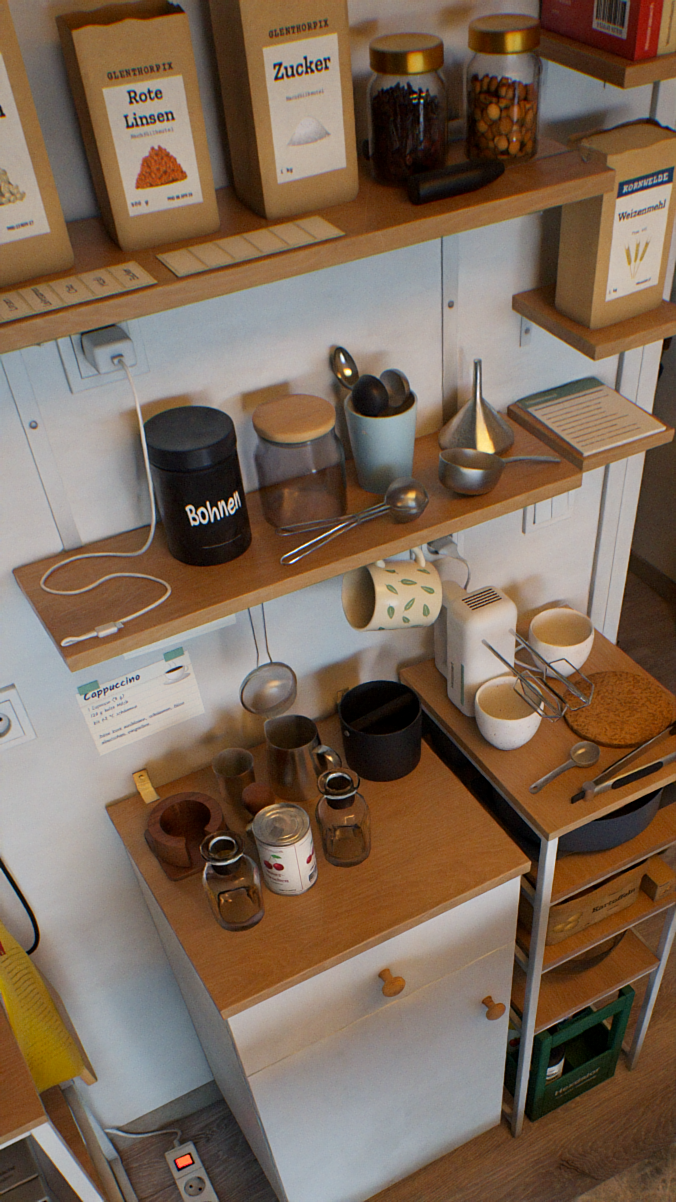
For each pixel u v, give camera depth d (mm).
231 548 1089
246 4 785
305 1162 1602
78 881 1472
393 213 904
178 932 1257
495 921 1391
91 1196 1257
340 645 1423
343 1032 1384
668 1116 2014
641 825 1418
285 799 1385
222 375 1081
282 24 806
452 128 1003
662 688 1448
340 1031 1378
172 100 806
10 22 726
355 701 1405
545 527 1470
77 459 1062
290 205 898
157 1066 1896
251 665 1366
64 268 846
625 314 1135
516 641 1521
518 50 900
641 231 1076
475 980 1478
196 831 1345
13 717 1221
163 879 1309
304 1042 1349
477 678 1357
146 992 1728
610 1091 2051
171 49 783
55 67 837
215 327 1043
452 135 1007
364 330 1128
